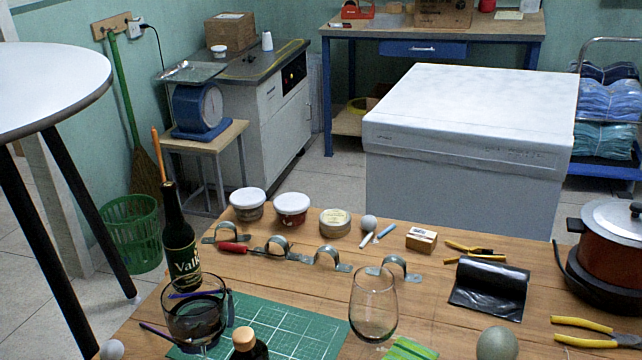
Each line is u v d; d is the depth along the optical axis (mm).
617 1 3049
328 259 1085
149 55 2677
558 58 3286
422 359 845
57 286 1457
